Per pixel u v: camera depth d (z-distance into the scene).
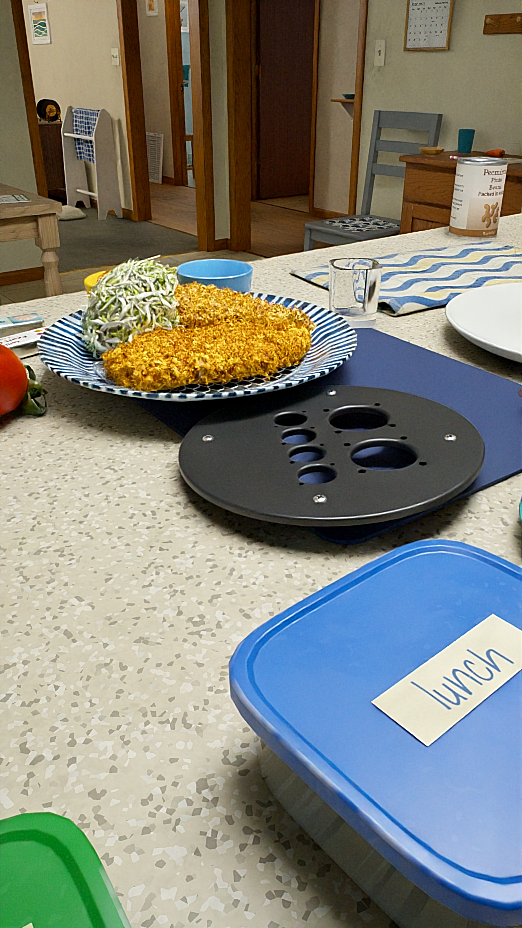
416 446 0.468
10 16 3.831
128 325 0.605
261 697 0.248
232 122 4.730
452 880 0.191
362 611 0.288
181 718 0.306
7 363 0.530
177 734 0.299
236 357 0.572
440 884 0.192
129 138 5.814
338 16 5.461
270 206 6.745
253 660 0.264
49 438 0.534
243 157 4.861
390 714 0.242
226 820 0.265
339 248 1.083
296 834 0.260
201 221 5.061
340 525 0.399
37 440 0.531
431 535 0.424
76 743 0.295
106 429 0.547
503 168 1.092
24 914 0.192
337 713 0.243
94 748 0.292
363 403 0.536
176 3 7.093
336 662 0.264
